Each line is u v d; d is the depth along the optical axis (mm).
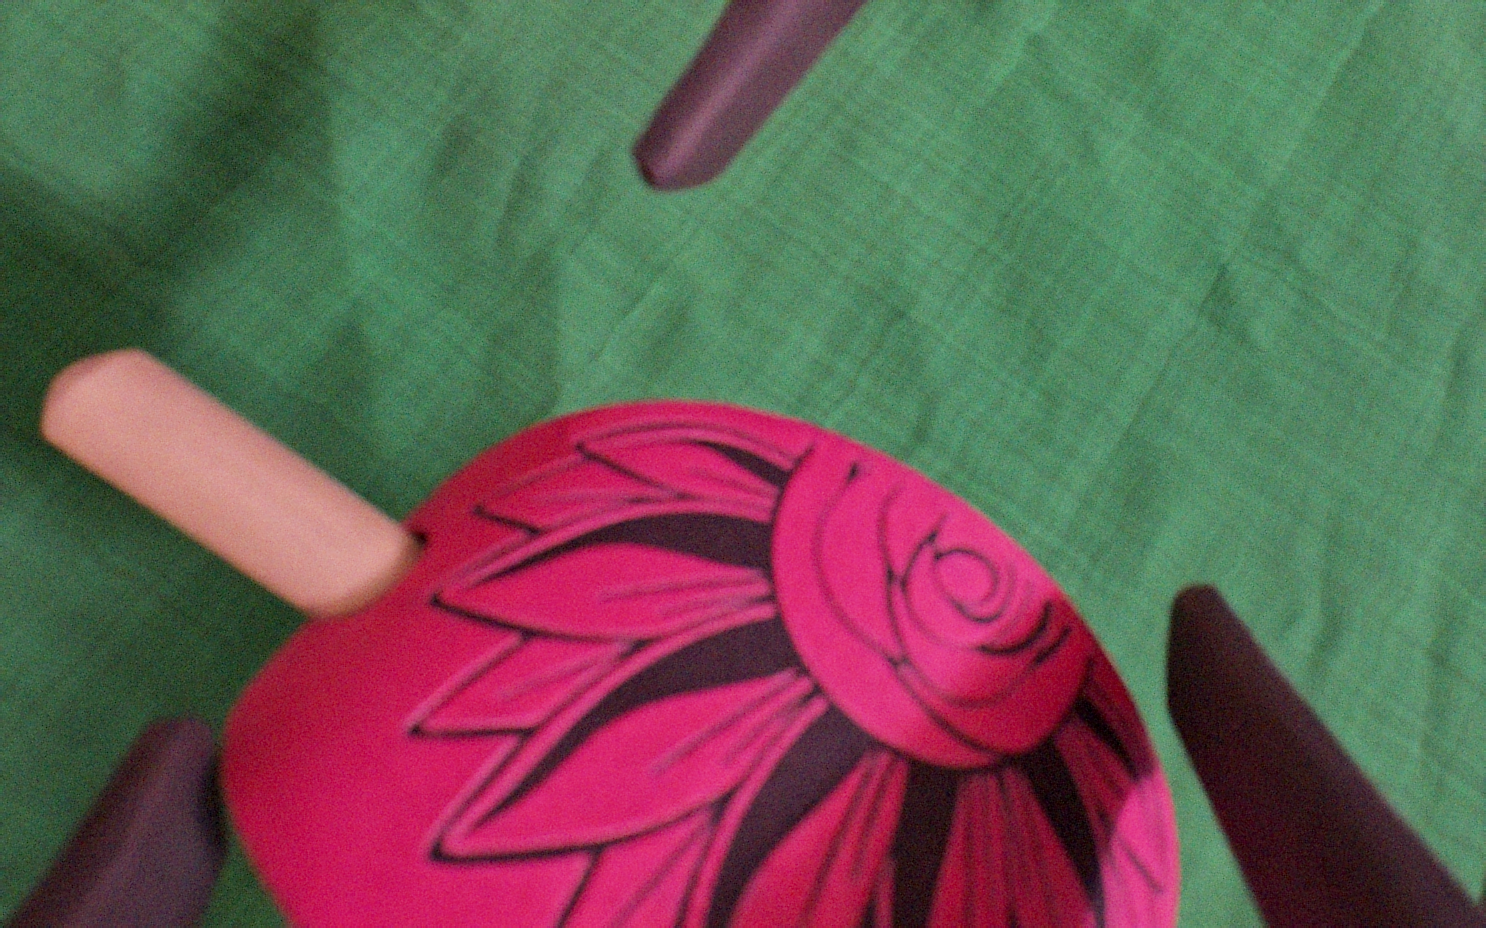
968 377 274
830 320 276
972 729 93
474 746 83
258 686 94
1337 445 278
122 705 233
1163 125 306
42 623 237
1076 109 305
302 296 265
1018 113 302
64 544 243
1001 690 95
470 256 273
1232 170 303
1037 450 269
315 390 258
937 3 312
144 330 259
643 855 80
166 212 269
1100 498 267
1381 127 312
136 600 240
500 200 279
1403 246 300
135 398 99
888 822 87
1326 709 255
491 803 81
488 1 298
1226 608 97
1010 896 90
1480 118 317
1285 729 85
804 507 98
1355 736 254
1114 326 283
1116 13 317
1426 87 318
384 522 101
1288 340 286
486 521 99
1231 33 319
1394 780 252
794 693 89
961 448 268
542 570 93
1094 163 299
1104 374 278
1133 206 296
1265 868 86
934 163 294
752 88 89
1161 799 103
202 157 275
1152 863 102
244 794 84
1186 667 97
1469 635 265
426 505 106
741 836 83
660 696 87
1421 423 282
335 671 90
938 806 89
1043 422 272
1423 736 256
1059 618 101
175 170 273
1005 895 89
